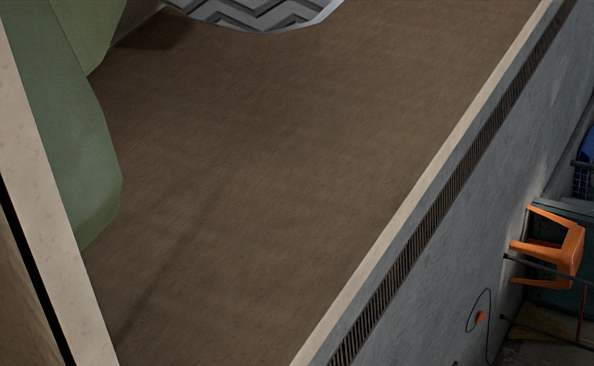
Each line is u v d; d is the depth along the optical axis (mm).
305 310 210
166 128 279
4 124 106
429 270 3360
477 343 4389
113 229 242
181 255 230
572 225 4535
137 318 213
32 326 124
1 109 105
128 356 204
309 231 232
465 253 3770
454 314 3849
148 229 240
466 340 4165
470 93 277
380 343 3051
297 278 219
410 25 317
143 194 253
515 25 309
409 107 274
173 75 306
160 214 245
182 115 285
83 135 158
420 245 3192
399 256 3013
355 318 2777
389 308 3047
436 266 3430
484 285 4223
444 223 3390
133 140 276
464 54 296
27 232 113
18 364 135
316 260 223
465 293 3933
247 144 267
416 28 314
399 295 3111
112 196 174
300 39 317
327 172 252
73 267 123
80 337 128
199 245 232
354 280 220
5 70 104
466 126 273
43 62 148
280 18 267
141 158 268
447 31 310
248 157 262
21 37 143
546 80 4399
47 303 139
